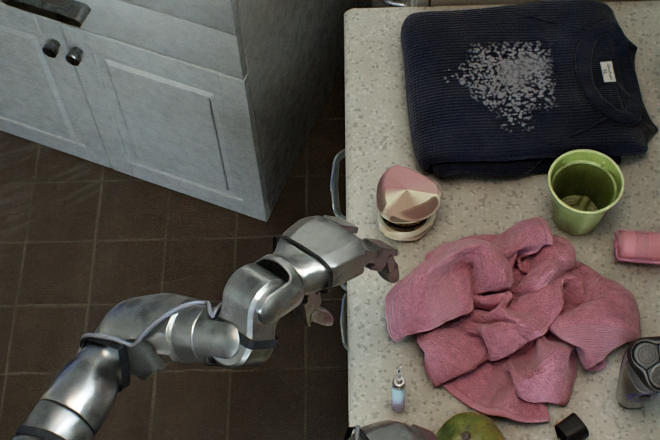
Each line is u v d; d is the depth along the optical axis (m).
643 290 1.466
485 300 1.420
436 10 1.702
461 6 1.704
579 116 1.543
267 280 1.130
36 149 2.668
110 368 1.208
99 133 2.513
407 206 1.455
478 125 1.534
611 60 1.594
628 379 1.317
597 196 1.515
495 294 1.423
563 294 1.414
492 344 1.379
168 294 1.217
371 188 1.555
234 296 1.133
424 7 1.706
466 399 1.396
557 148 1.523
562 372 1.372
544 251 1.454
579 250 1.498
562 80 1.578
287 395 2.349
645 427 1.378
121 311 1.220
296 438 2.304
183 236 2.541
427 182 1.474
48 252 2.532
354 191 1.553
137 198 2.593
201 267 2.501
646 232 1.474
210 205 2.578
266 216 2.528
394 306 1.421
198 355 1.164
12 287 2.493
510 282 1.415
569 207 1.431
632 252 1.462
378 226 1.525
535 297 1.420
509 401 1.369
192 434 2.315
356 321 1.459
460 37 1.610
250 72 2.126
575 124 1.538
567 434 1.343
